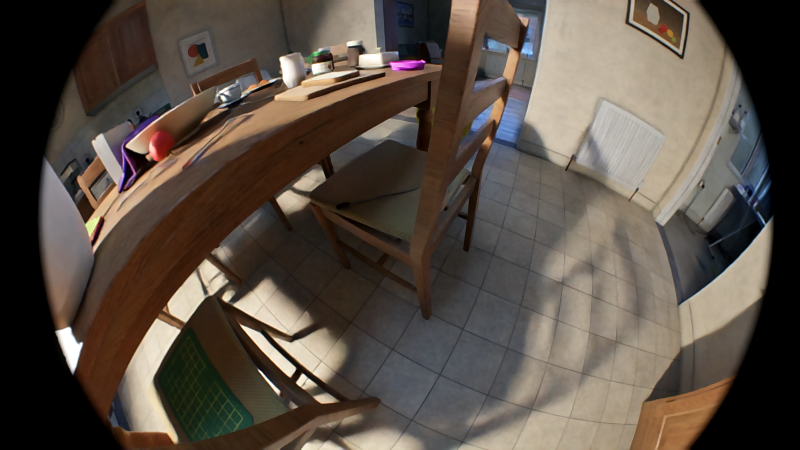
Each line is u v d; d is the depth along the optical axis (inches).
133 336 3.57
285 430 5.13
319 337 27.56
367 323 29.46
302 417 7.25
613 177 46.30
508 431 16.44
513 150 65.63
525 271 34.36
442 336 27.79
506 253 37.37
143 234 3.96
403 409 20.45
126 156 6.67
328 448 15.51
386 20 59.98
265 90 22.37
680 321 16.60
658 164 33.82
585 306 27.74
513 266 35.31
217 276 33.76
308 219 45.03
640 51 19.12
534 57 147.05
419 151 28.98
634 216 42.37
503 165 58.59
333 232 28.36
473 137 15.95
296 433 5.82
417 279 20.43
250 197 10.57
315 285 33.88
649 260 31.09
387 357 25.88
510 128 80.14
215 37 43.46
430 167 10.03
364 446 16.31
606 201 47.25
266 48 69.17
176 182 6.31
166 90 37.18
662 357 14.34
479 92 10.30
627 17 14.79
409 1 129.33
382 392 22.20
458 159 13.62
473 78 6.69
